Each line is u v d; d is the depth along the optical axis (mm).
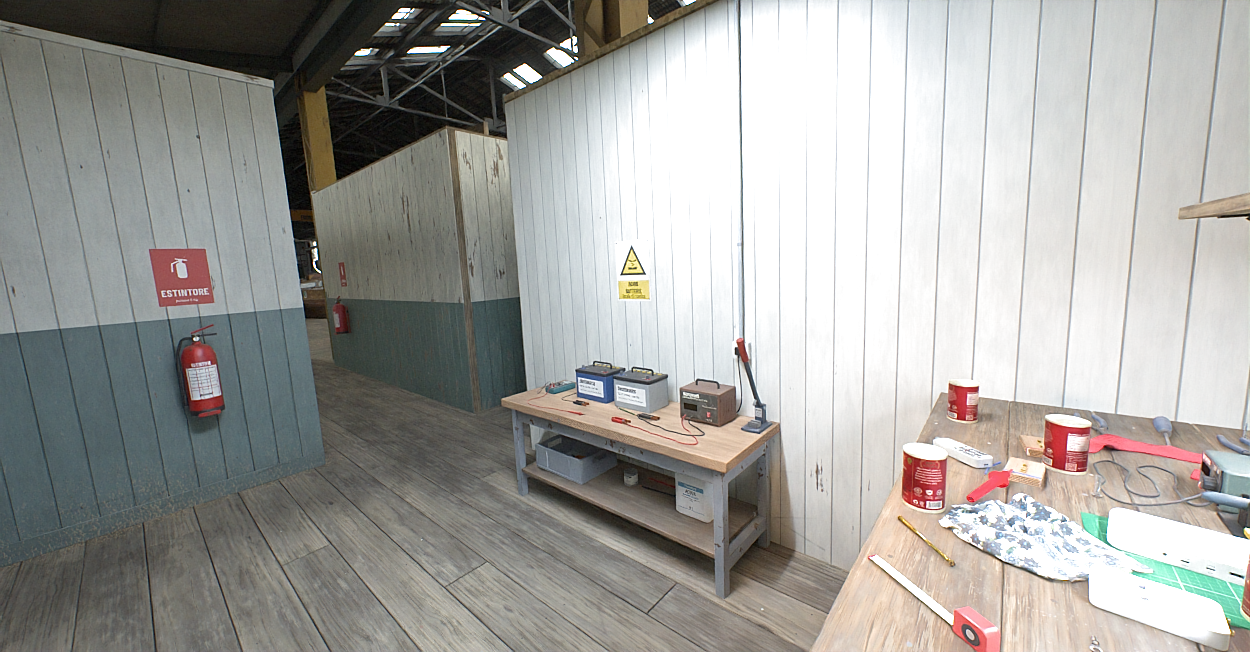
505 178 4533
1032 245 1425
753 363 2120
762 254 2020
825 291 1861
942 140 1541
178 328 2733
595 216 2678
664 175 2314
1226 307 1190
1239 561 650
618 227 2569
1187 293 1230
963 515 842
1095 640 560
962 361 1584
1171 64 1198
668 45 2199
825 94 1764
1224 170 1164
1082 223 1345
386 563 2163
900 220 1653
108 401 2534
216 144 2821
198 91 2748
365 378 6162
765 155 1953
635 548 2180
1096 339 1358
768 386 2085
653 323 2490
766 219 1987
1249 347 1174
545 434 3304
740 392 2186
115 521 2572
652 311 2484
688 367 2372
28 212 2297
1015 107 1409
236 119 2887
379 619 1812
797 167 1870
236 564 2215
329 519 2586
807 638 1618
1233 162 1153
